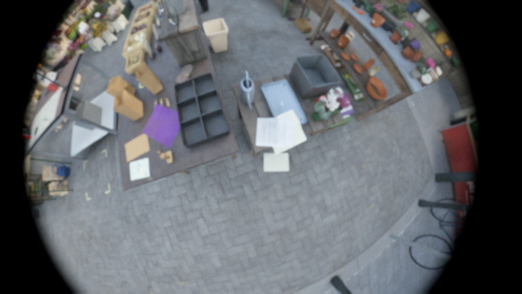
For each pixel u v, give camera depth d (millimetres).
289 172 1348
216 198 1274
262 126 892
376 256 1121
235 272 1105
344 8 918
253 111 915
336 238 1196
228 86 1546
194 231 1186
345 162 1389
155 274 1027
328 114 769
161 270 1053
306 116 923
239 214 1243
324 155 1402
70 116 619
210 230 1196
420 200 1250
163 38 481
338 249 1166
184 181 1293
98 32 1339
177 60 659
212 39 1401
